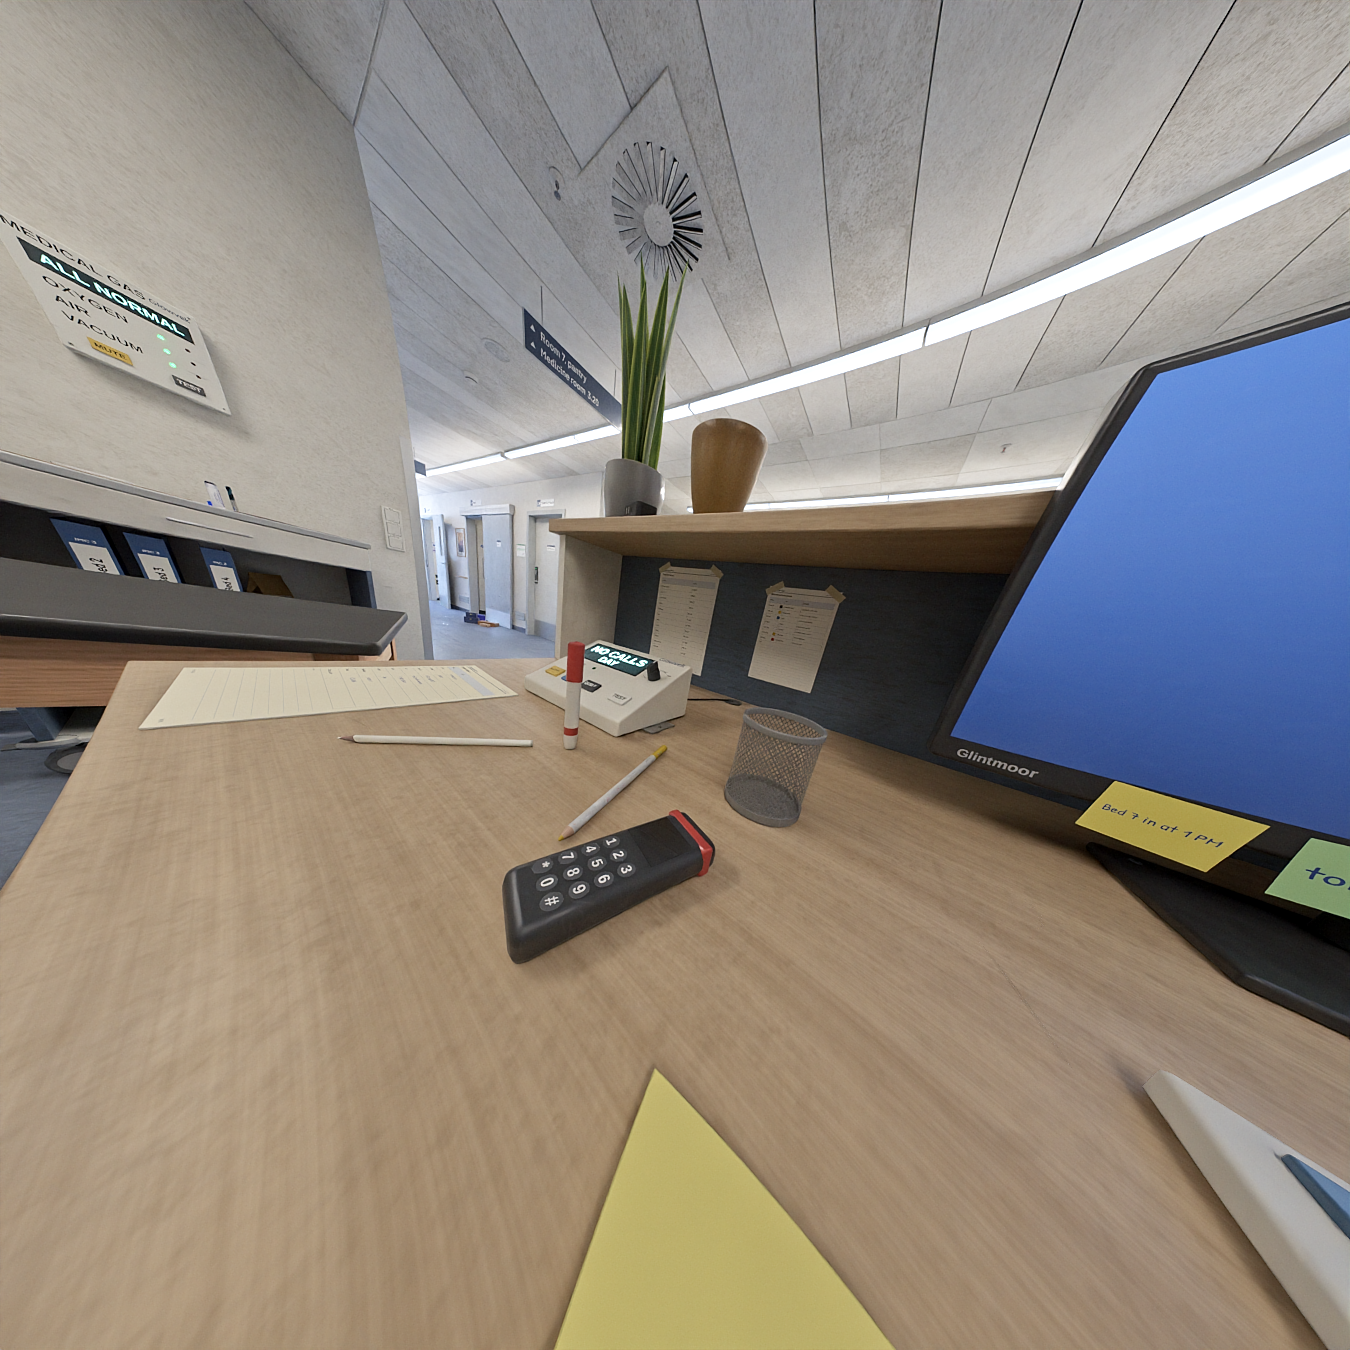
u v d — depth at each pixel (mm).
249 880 172
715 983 157
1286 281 1523
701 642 777
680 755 397
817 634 615
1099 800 283
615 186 1383
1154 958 231
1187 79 1106
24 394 1176
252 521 1193
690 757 397
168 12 1248
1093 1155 135
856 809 343
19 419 1178
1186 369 241
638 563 862
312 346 1487
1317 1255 121
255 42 1339
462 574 7102
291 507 1539
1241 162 1238
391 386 1675
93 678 504
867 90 1116
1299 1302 120
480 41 1198
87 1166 103
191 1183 100
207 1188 99
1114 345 1735
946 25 1031
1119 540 259
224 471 1405
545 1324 88
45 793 1075
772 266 1535
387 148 1505
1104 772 279
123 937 147
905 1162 119
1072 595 275
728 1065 130
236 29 1317
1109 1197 127
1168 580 251
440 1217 96
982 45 1051
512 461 4367
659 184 1347
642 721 446
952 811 379
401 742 312
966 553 398
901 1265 103
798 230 1408
